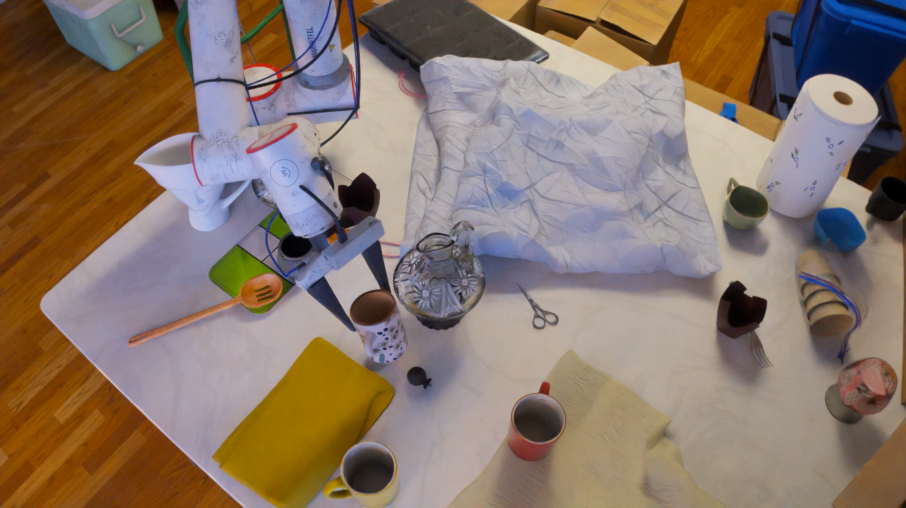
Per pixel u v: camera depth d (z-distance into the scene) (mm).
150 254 1281
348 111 1293
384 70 1596
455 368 1135
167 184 1199
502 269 1253
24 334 2196
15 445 1955
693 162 1413
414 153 1429
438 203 1281
